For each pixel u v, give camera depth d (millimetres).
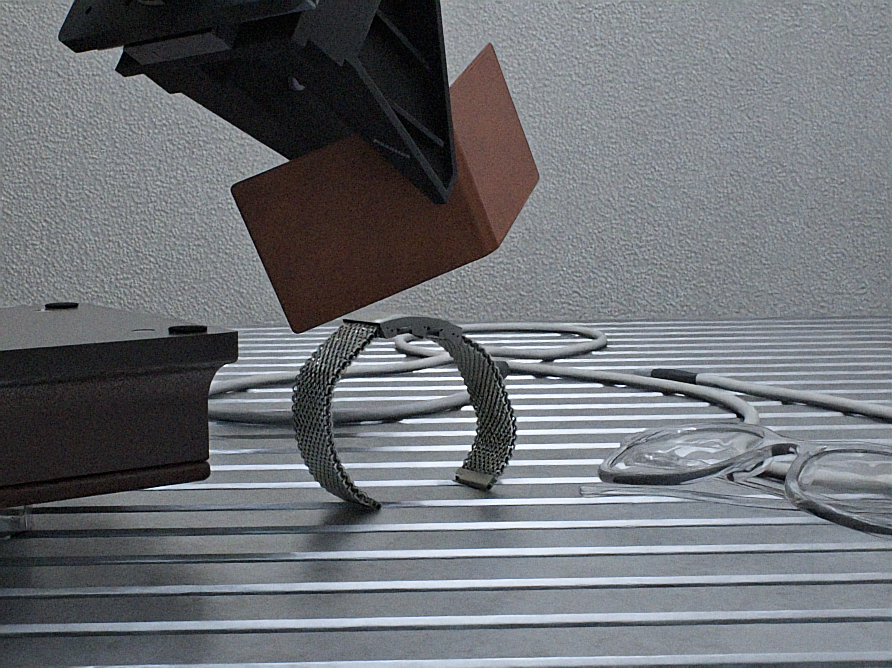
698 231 1150
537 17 1128
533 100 1135
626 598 397
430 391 767
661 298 1155
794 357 888
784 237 1152
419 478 554
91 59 1123
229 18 401
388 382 801
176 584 416
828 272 1156
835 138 1144
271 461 589
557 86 1134
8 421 426
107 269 1141
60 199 1134
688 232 1149
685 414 687
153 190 1135
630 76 1135
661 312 1156
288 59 419
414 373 834
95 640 368
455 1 1125
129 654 357
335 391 771
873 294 1159
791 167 1146
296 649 359
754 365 855
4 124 1127
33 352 420
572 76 1134
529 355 869
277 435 649
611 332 1025
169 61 436
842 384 773
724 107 1139
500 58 1131
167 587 415
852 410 681
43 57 1122
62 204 1135
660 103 1138
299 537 467
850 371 822
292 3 385
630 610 387
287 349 952
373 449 616
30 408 429
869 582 418
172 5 415
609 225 1147
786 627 371
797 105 1141
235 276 1144
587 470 564
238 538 467
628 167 1143
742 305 1157
